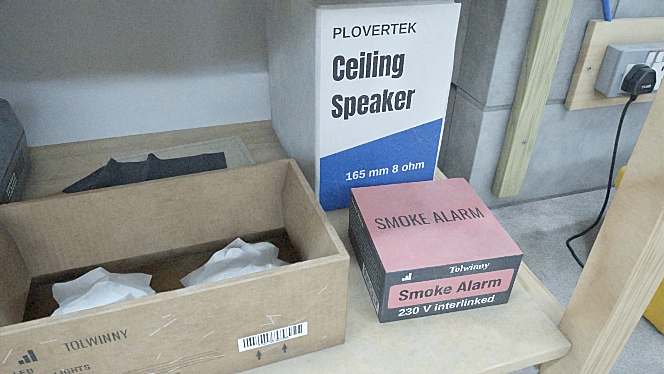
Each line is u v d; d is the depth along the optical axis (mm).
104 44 739
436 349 447
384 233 479
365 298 499
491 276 466
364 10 489
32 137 783
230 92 842
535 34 752
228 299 368
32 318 458
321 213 438
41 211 448
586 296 428
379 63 528
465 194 540
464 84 876
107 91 779
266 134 800
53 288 438
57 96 760
